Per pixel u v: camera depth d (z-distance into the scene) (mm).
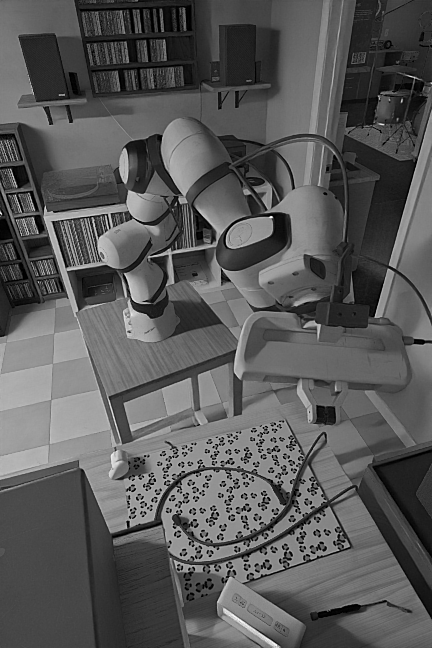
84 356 2567
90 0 2166
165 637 390
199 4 2371
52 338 2713
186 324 1379
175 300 1490
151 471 932
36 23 2224
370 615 709
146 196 964
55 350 2618
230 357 1287
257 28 2522
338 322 400
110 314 1434
